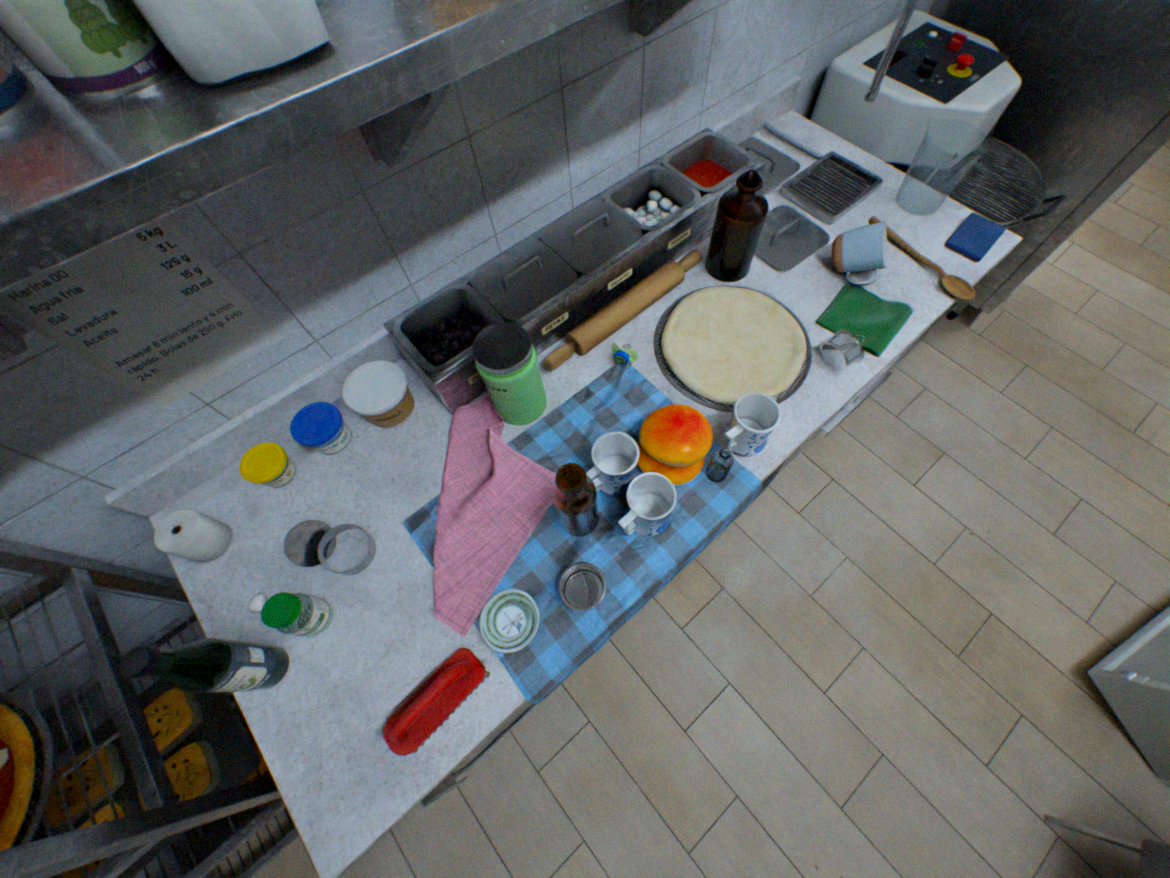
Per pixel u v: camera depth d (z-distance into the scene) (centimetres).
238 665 67.5
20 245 34.9
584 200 111.4
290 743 73.6
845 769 144.4
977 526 175.1
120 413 76.1
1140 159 141.0
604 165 108.2
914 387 200.7
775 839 137.6
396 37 42.7
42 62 37.3
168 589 102.3
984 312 216.6
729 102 122.0
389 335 97.5
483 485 88.6
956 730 148.1
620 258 100.4
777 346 102.5
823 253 114.8
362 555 85.8
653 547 85.2
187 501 90.9
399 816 69.5
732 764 145.4
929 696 152.1
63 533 83.3
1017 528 174.5
